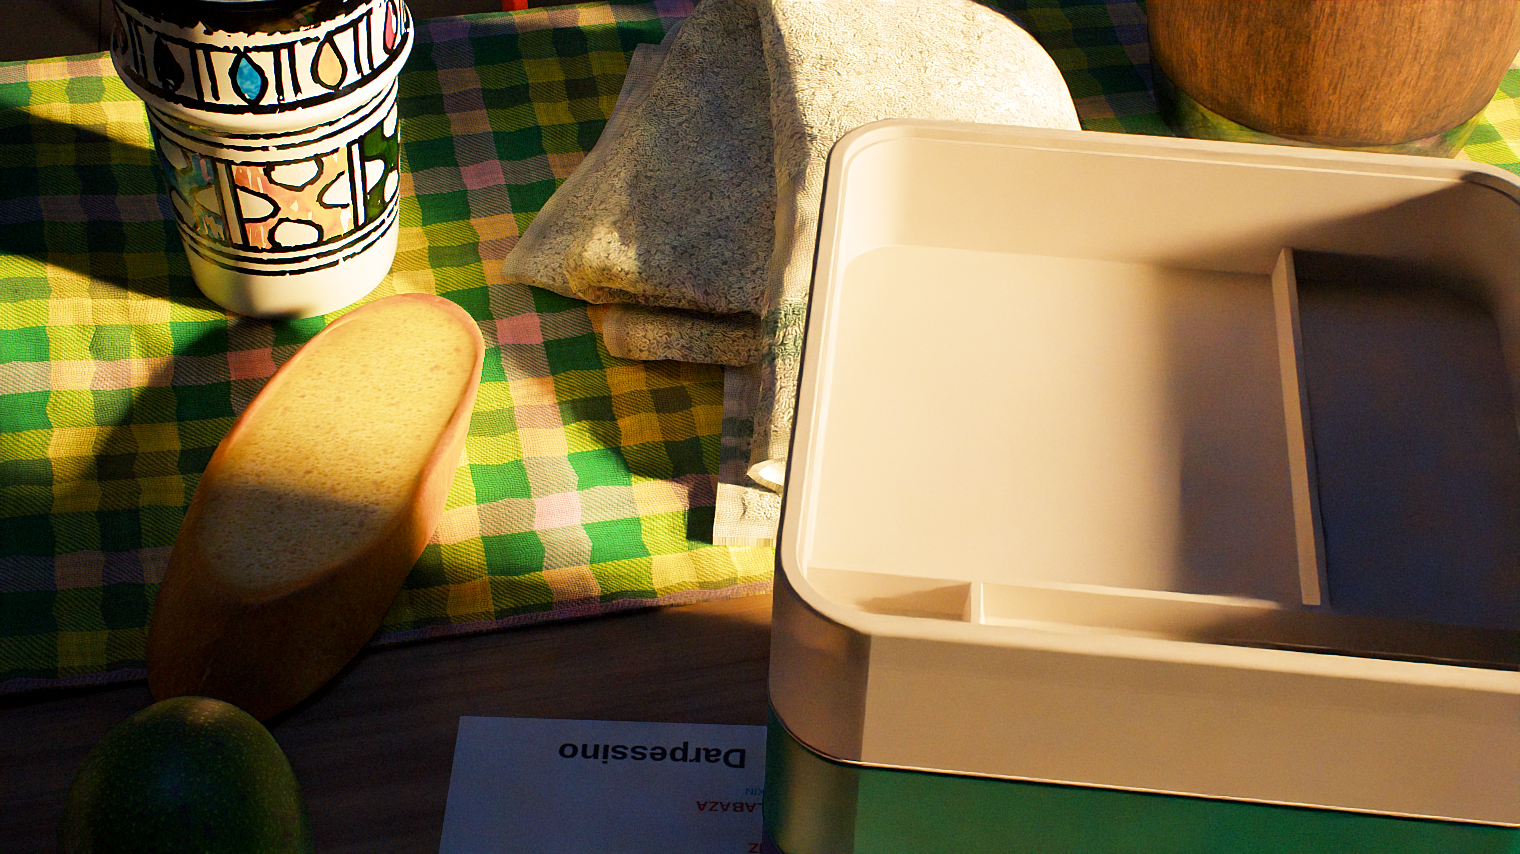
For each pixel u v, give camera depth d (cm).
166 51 66.2
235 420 70.0
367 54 67.7
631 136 75.1
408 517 64.3
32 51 269.6
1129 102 83.0
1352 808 42.1
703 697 62.8
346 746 61.3
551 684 63.0
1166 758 41.7
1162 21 78.3
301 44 65.9
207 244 71.5
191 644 61.7
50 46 270.5
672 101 75.7
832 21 74.7
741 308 69.8
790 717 42.8
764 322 68.3
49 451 68.4
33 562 65.1
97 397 70.2
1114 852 43.6
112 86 81.7
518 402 70.9
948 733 41.8
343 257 72.1
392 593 64.2
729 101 75.4
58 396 70.0
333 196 70.2
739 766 61.0
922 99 72.9
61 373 70.8
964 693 41.1
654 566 66.0
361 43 67.2
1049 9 86.6
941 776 42.6
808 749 42.9
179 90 66.9
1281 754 41.4
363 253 72.6
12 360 70.9
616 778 60.6
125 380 70.9
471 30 84.7
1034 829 43.4
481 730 61.7
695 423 70.4
